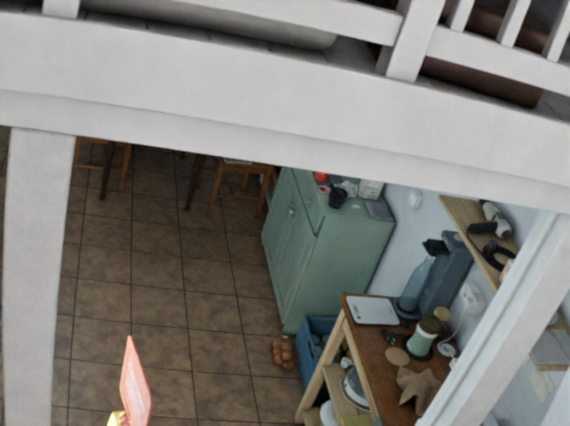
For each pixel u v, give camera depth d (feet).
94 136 3.860
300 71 3.776
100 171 16.290
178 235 15.077
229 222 16.050
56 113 3.729
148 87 3.671
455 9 3.854
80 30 3.405
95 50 3.488
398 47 3.864
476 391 5.929
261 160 4.153
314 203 12.369
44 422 5.219
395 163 4.333
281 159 4.173
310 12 3.706
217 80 3.722
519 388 8.253
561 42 4.067
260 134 4.048
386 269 12.501
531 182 4.621
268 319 13.625
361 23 3.793
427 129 4.138
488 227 8.698
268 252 14.787
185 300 13.403
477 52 4.017
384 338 9.520
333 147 4.187
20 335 4.634
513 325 5.483
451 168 4.431
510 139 4.287
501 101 4.806
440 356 9.513
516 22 3.940
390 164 4.331
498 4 4.836
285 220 13.893
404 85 3.936
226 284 14.159
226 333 12.953
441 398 6.361
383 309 9.970
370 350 9.229
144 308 12.866
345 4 3.710
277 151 4.136
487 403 6.082
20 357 4.758
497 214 8.880
